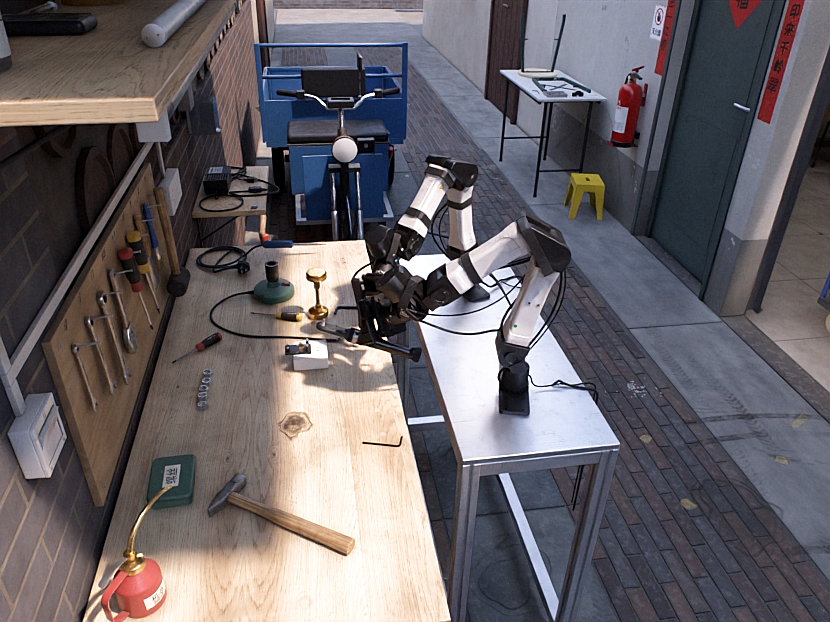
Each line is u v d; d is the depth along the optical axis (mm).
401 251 1672
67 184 1211
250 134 5153
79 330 1130
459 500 1429
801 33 2789
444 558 2154
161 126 744
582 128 5104
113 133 1484
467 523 1477
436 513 2316
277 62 9190
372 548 1207
